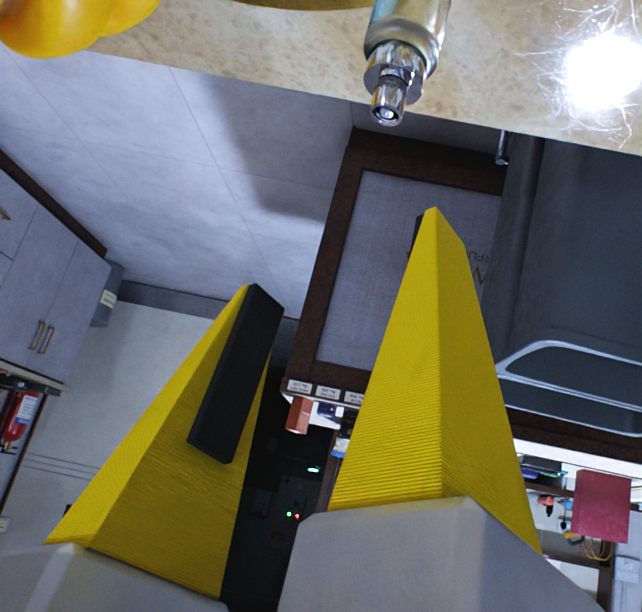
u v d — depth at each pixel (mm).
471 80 357
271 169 2354
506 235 1376
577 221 1017
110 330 4127
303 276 3444
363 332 1742
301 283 3566
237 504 94
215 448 91
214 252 3363
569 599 52
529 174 1381
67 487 3784
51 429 3896
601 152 1067
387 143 1967
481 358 75
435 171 1907
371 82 176
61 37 281
